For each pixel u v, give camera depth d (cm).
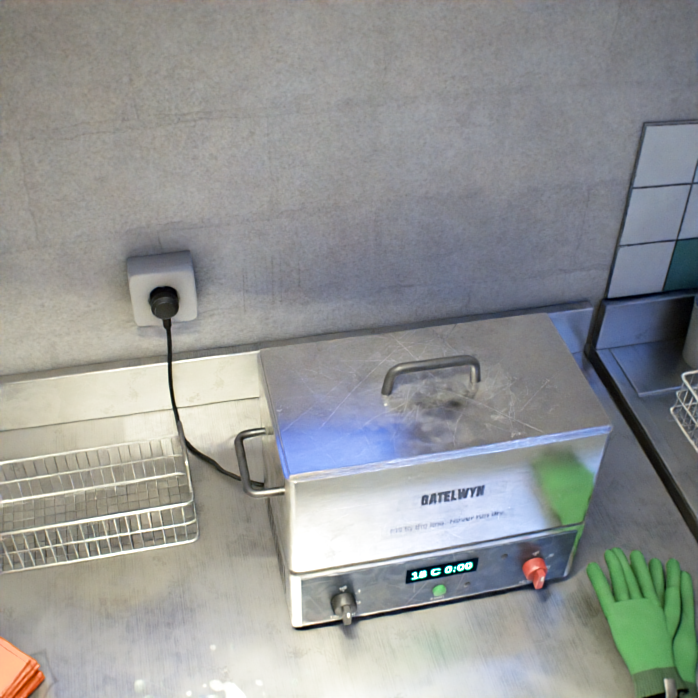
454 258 131.6
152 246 119.6
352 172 118.8
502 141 120.5
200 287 125.5
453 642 107.0
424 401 97.7
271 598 111.5
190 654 105.3
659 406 138.4
